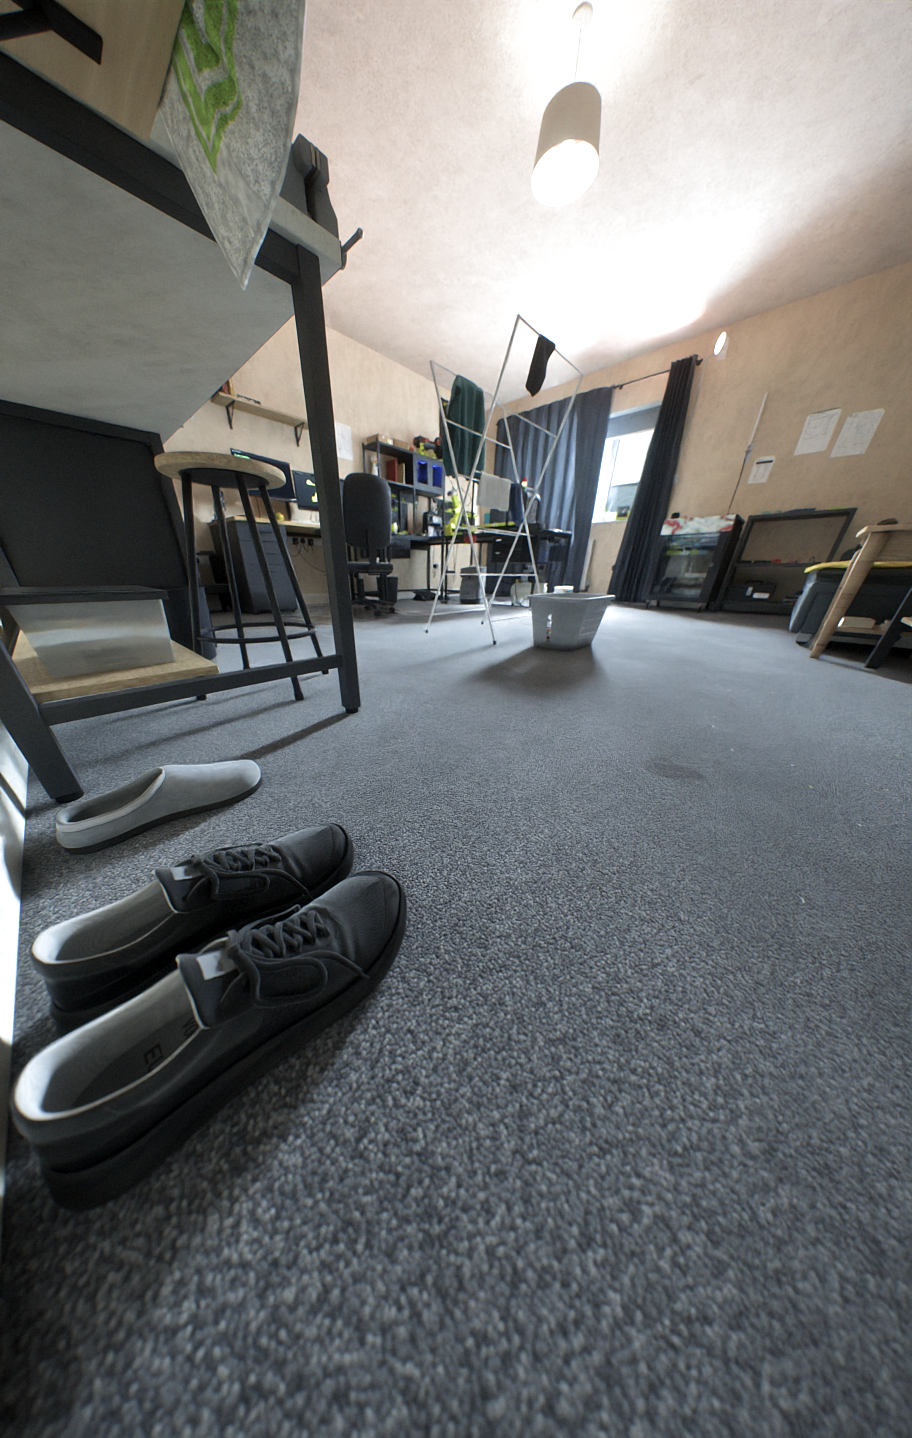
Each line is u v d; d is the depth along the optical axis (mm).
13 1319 184
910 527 1351
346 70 1579
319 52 1525
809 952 367
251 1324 184
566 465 4322
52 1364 174
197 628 985
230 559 1099
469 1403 167
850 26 1438
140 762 713
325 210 618
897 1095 267
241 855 387
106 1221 212
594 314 3057
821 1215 216
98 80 352
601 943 374
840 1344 180
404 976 342
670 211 2181
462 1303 189
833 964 356
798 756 762
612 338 3368
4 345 835
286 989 273
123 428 1303
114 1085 245
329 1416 164
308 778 664
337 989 302
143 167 441
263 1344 179
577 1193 223
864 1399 168
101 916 315
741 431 3324
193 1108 238
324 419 675
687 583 3536
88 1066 241
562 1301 190
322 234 576
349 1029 302
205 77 332
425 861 477
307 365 638
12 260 603
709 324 3166
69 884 437
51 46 329
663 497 3761
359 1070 277
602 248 2434
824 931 389
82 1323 183
